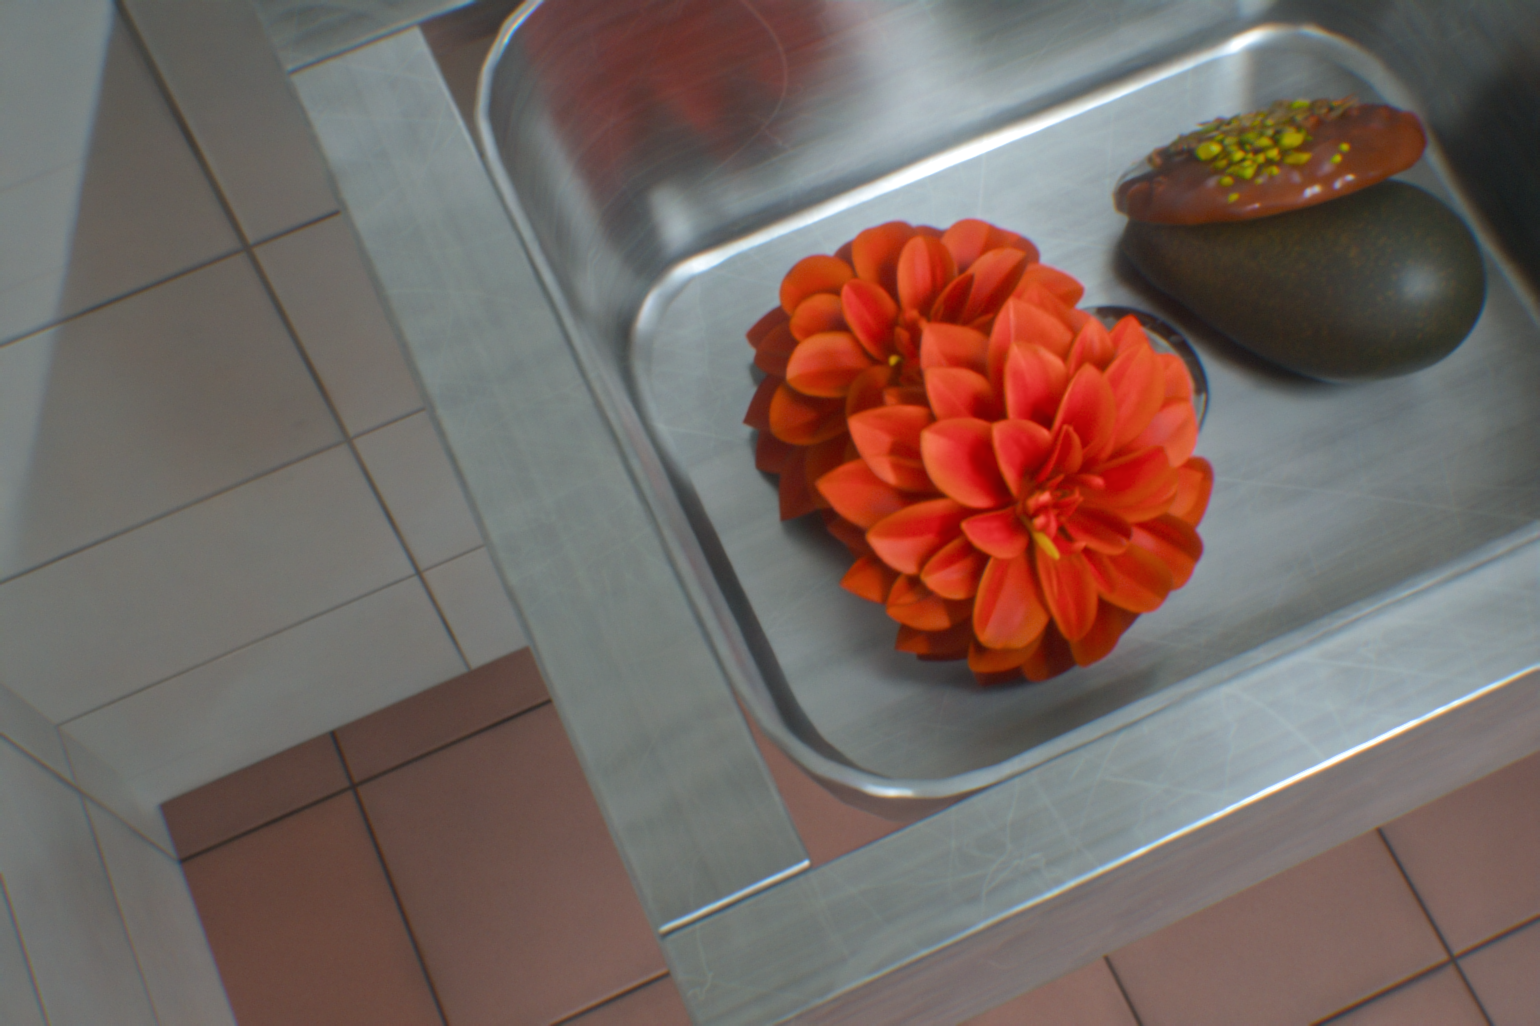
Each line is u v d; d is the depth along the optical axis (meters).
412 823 1.365
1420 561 0.664
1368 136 0.641
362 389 0.990
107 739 1.236
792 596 0.664
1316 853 0.675
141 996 1.112
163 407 0.926
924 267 0.661
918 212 0.714
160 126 0.751
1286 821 0.552
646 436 0.659
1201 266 0.668
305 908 1.346
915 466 0.600
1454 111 0.705
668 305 0.703
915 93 0.690
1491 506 0.671
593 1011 1.318
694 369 0.694
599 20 0.597
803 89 0.663
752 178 0.690
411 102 0.564
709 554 0.666
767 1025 0.472
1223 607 0.660
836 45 0.652
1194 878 0.580
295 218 0.840
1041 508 0.605
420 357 0.535
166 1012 1.152
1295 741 0.494
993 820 0.488
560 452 0.525
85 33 0.692
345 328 0.933
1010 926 0.495
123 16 0.692
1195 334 0.695
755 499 0.677
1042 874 0.483
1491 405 0.684
